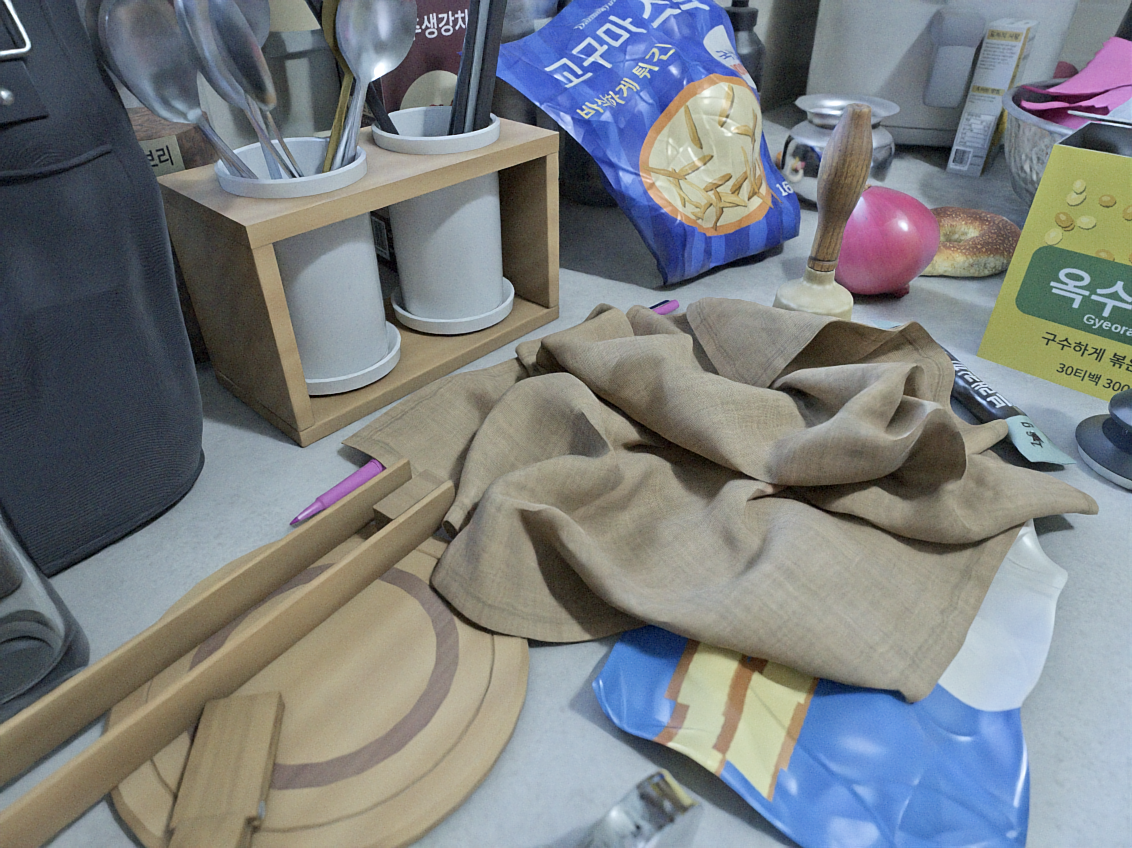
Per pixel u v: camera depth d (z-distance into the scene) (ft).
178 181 1.291
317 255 1.296
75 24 0.999
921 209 1.713
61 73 0.976
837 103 2.344
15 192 0.963
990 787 0.837
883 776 0.819
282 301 1.218
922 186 2.504
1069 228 1.399
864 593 0.976
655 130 1.805
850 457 1.077
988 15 2.468
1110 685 0.961
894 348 1.446
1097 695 0.949
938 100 2.473
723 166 1.826
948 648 0.955
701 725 0.879
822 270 1.423
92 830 0.822
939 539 1.069
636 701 0.932
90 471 1.067
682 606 0.968
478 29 1.414
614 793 0.851
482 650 0.970
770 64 3.223
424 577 1.072
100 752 0.794
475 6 1.403
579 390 1.250
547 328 1.730
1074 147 1.342
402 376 1.500
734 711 0.887
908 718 0.876
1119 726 0.914
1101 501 1.242
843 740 0.879
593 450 1.179
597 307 1.623
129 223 1.057
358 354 1.439
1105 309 1.414
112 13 0.995
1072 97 2.197
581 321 1.757
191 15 1.029
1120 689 0.956
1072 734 0.906
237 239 1.165
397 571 1.081
